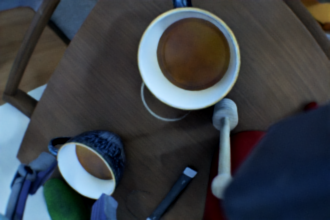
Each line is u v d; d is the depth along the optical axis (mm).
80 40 208
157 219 265
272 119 191
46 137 269
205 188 236
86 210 270
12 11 736
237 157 166
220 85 156
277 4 155
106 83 218
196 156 224
